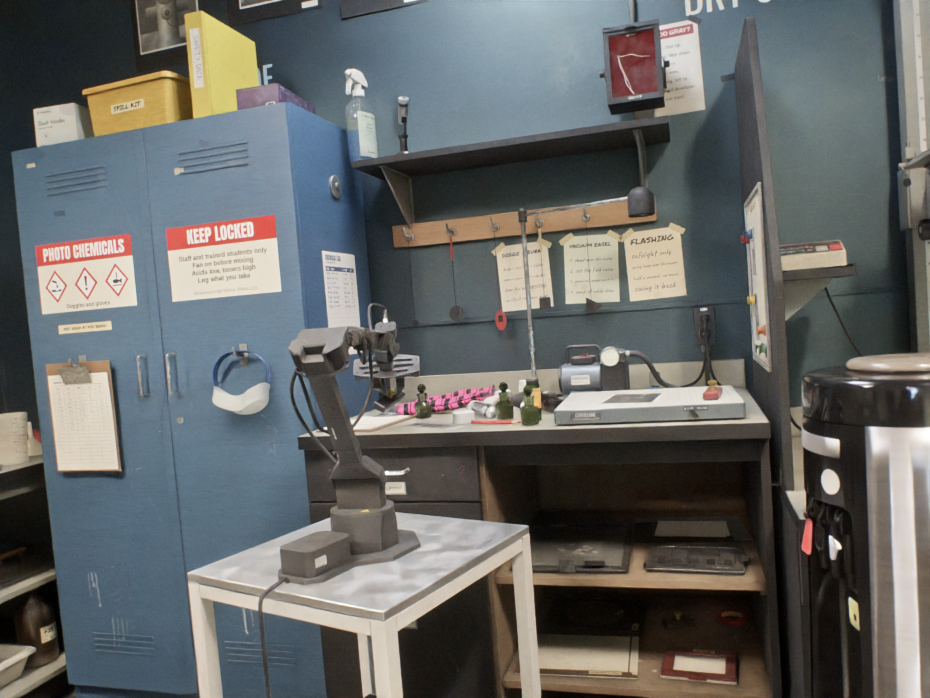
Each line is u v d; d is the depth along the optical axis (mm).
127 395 2109
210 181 1983
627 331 2151
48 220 2145
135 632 2162
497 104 2211
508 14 2183
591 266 2166
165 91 2058
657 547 1797
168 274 2041
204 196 1991
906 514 928
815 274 1589
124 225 2071
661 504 2146
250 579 1308
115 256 2086
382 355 1633
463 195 2261
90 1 2594
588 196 2155
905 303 1942
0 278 2796
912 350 1864
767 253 1528
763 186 1522
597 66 2121
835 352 1998
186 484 2073
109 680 2202
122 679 2188
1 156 2754
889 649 949
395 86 2297
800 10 1962
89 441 2129
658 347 2129
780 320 1458
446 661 1736
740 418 1549
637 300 2136
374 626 1129
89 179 2094
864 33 1923
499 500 1809
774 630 1544
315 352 1273
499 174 2224
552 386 2205
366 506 1418
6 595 2241
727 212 2051
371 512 1388
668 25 2058
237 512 2032
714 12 2023
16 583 2343
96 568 2186
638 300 2136
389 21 2288
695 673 1668
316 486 1800
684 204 2081
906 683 939
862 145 1944
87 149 2089
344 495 1426
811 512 1101
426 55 2262
